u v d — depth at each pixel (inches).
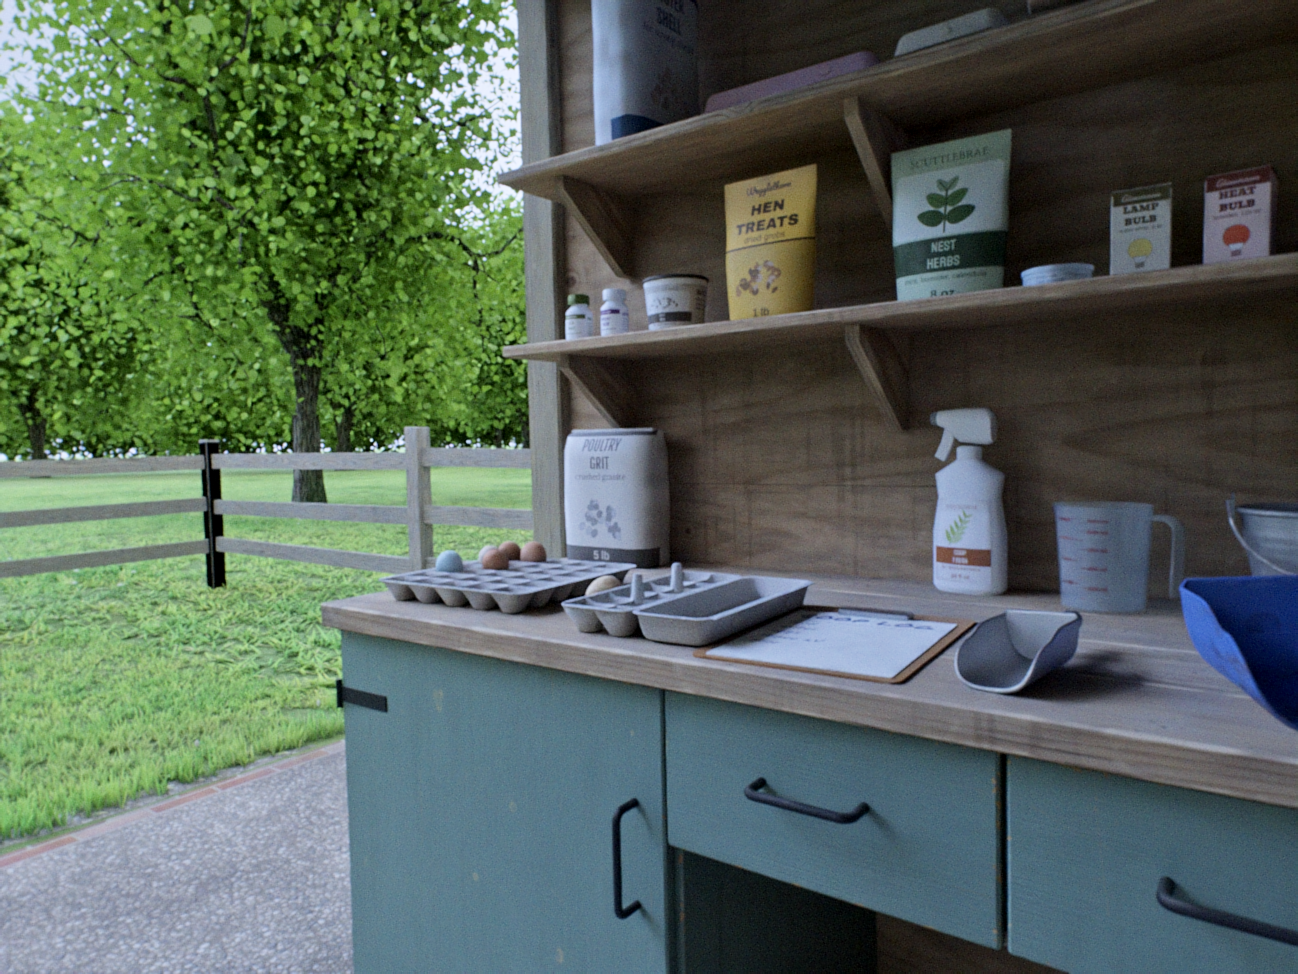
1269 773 24.61
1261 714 28.08
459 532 424.78
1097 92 47.51
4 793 111.35
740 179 60.69
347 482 1041.30
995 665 33.50
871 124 48.84
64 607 246.58
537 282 70.99
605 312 61.76
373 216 551.42
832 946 52.24
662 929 38.81
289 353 627.53
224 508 268.06
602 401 63.72
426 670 47.46
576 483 64.99
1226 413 44.93
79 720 142.23
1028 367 50.35
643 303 66.26
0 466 228.44
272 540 412.02
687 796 37.55
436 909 48.16
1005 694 30.65
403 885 49.80
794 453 59.50
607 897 40.64
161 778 113.03
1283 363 43.45
